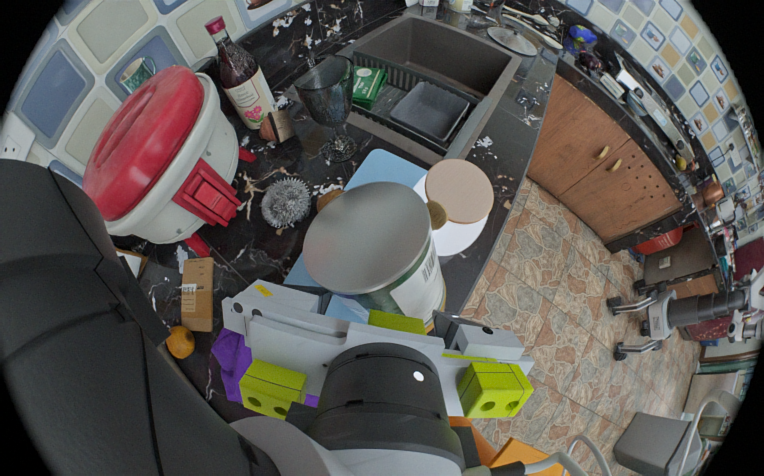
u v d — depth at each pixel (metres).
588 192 0.991
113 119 0.170
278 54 0.451
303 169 0.400
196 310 0.331
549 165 1.068
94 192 0.138
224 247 0.364
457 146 0.404
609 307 1.013
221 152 0.268
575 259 1.125
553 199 1.227
